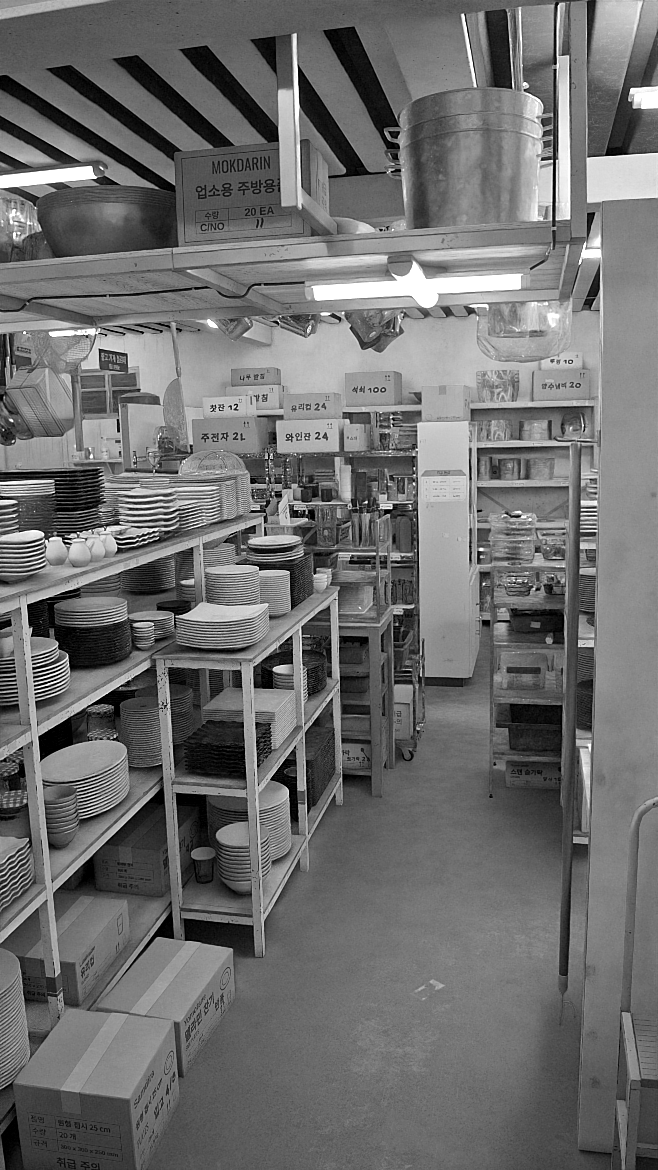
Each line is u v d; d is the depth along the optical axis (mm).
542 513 8190
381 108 2921
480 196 1786
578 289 6581
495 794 4371
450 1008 2739
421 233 1748
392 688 4674
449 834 3950
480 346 8068
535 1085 2390
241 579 3206
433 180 1809
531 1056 2507
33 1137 2110
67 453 9111
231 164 1835
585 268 5708
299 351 8433
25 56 1500
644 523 1884
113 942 2753
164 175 3442
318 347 8388
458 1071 2458
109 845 3162
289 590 3500
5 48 1464
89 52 1497
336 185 3543
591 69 2491
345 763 4485
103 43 1465
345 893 3464
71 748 2905
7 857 2165
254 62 2402
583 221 1652
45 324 2807
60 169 3253
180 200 1869
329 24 1424
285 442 6261
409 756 4841
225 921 3048
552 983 2846
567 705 2013
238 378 8207
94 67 2393
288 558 3622
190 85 2550
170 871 3062
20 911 2187
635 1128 1782
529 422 7734
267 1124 2280
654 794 1972
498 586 4542
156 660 2942
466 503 6001
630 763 1973
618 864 2016
